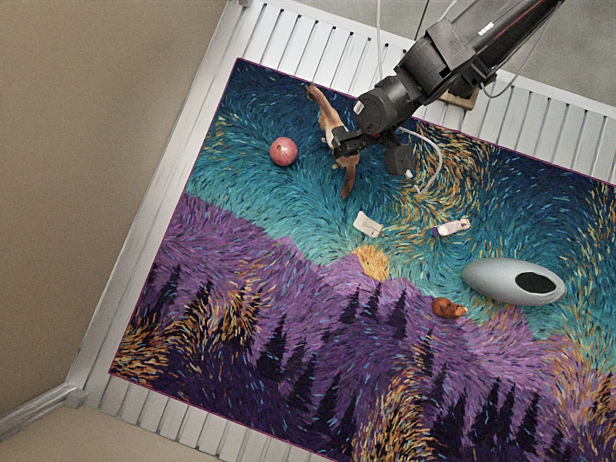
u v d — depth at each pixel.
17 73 0.405
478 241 0.768
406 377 0.733
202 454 0.709
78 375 0.737
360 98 0.487
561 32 1.674
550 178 0.786
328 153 0.795
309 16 0.843
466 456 0.713
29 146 0.454
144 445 0.674
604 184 0.784
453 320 0.747
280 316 0.749
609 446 0.714
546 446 0.714
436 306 0.728
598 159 0.792
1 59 0.382
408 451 0.714
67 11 0.439
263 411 0.725
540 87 0.818
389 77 0.485
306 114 0.807
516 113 0.807
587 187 0.783
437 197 0.778
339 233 0.772
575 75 1.645
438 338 0.742
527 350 0.738
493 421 0.721
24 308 0.547
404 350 0.740
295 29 0.849
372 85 0.829
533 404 0.725
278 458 0.714
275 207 0.780
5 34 0.377
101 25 0.499
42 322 0.600
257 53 0.828
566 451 0.713
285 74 0.820
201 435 0.732
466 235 0.770
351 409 0.725
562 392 0.728
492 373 0.733
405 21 1.684
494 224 0.773
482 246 0.767
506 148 0.795
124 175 0.683
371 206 0.779
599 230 0.770
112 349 0.743
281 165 0.764
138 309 0.753
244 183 0.787
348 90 0.816
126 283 0.761
